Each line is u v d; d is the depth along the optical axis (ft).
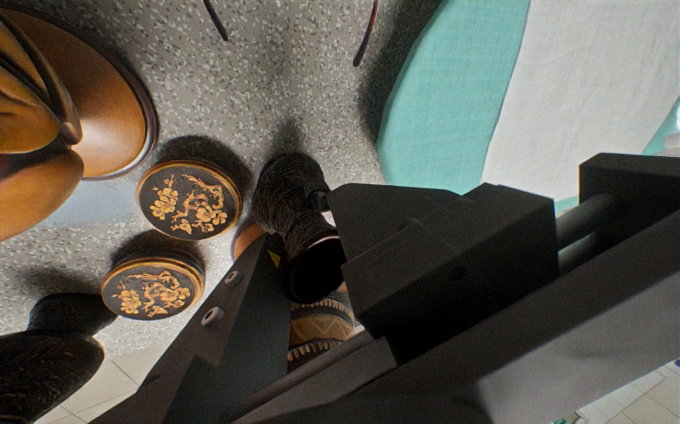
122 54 0.484
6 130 0.216
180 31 0.504
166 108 0.551
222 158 0.649
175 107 0.557
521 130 0.761
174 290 0.651
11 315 0.607
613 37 0.744
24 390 0.449
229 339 0.177
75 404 3.917
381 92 0.756
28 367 0.468
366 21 0.645
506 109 0.680
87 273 0.637
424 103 0.562
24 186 0.240
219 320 0.208
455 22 0.503
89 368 0.544
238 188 0.617
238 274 0.264
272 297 0.267
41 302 0.604
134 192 0.596
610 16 0.694
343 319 0.463
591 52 0.732
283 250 0.380
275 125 0.667
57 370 0.493
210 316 0.206
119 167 0.525
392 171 0.620
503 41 0.577
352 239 0.198
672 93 1.110
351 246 0.189
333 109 0.716
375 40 0.677
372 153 0.845
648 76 0.941
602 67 0.790
